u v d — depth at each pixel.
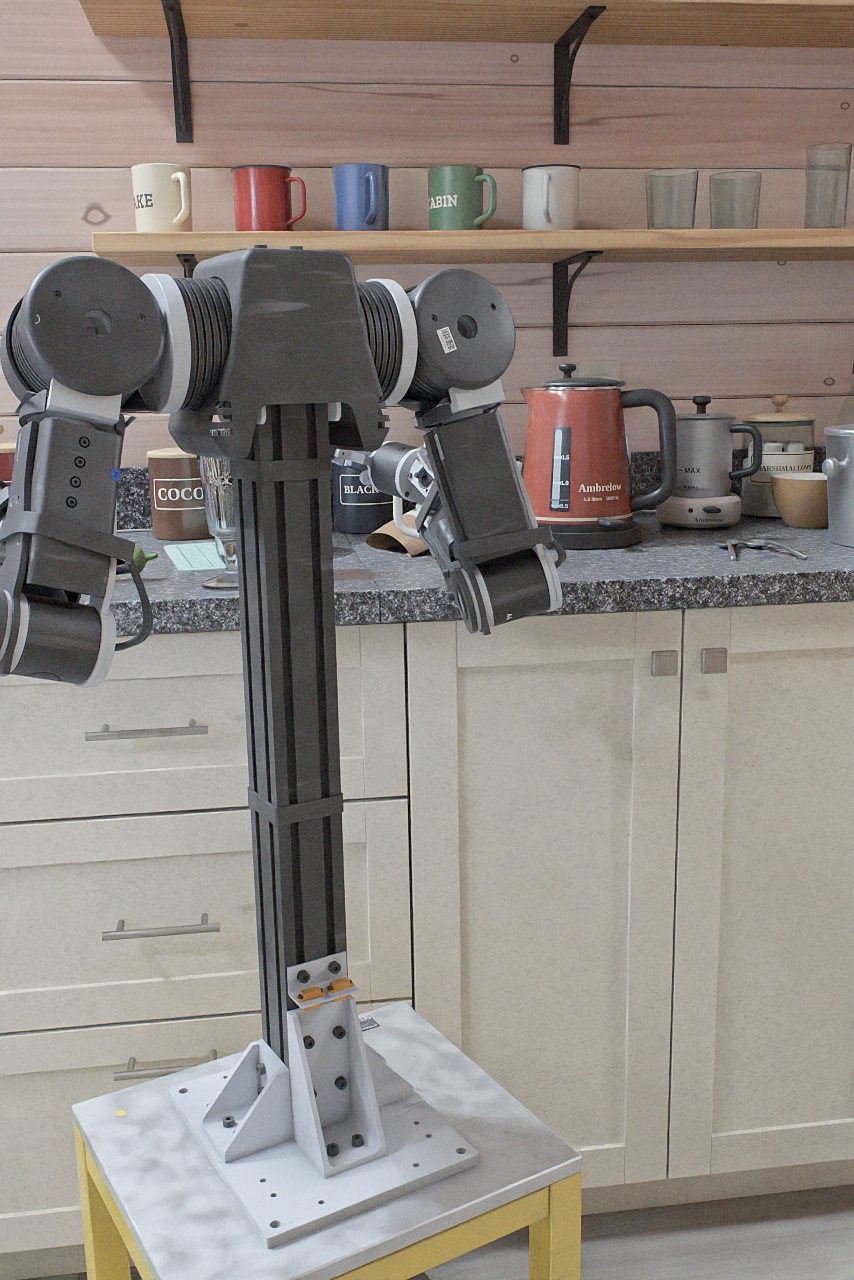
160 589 1.371
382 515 1.805
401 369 0.971
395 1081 1.119
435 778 1.416
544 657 1.403
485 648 1.391
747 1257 1.585
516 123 1.855
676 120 1.887
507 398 1.943
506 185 1.872
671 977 1.517
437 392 1.017
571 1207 1.061
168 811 1.394
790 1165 1.700
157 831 1.384
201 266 0.954
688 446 1.760
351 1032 1.067
